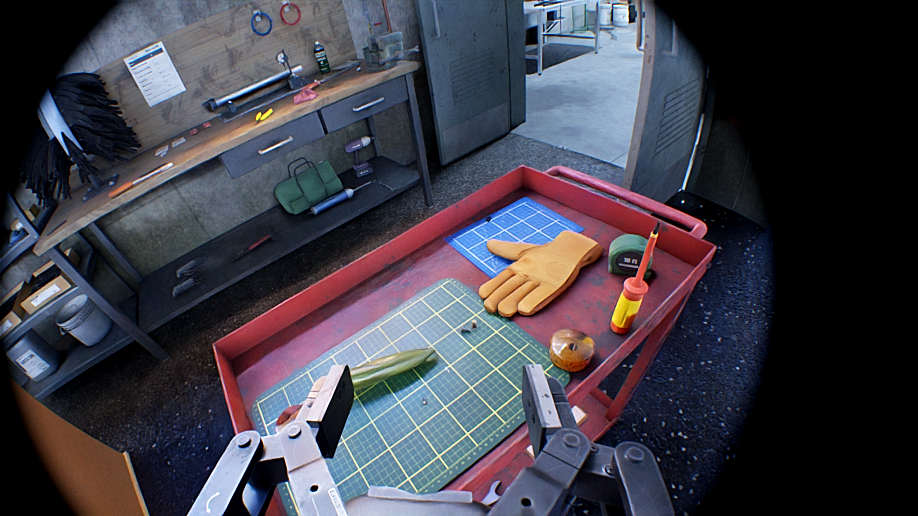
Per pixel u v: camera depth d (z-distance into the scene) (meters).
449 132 2.517
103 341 1.887
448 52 2.168
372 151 2.612
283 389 0.582
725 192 1.622
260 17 1.749
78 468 1.044
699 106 1.463
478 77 2.390
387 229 2.239
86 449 1.186
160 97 1.706
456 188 2.399
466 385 0.510
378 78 1.628
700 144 1.621
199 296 1.826
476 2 2.065
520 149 2.598
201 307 2.115
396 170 2.329
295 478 0.099
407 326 0.616
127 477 1.314
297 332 0.674
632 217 0.623
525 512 0.080
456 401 0.496
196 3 1.577
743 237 1.486
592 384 0.444
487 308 0.590
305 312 0.697
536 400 0.122
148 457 1.420
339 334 0.644
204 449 1.397
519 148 2.613
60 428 1.114
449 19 2.044
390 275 0.729
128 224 1.978
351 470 0.459
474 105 2.504
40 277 1.662
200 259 2.086
